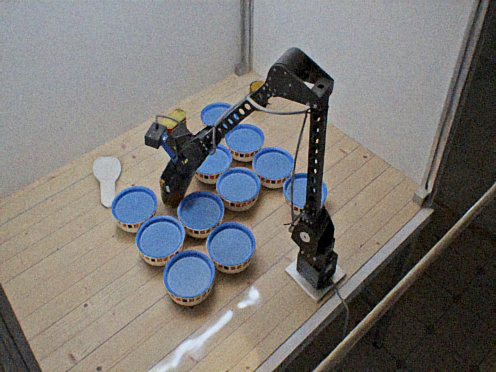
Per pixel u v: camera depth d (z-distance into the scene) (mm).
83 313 1335
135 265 1442
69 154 1729
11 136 1547
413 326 2228
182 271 1367
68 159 1735
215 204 1538
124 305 1352
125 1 1612
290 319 1323
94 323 1314
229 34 2007
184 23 1821
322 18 1713
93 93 1685
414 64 1496
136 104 1836
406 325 2231
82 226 1543
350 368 2094
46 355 1253
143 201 1547
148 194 1566
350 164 1738
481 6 1240
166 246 1426
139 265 1442
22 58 1460
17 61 1454
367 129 1755
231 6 1946
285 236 1517
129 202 1544
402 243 1521
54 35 1496
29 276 1416
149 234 1456
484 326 2228
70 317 1326
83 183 1673
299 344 1279
